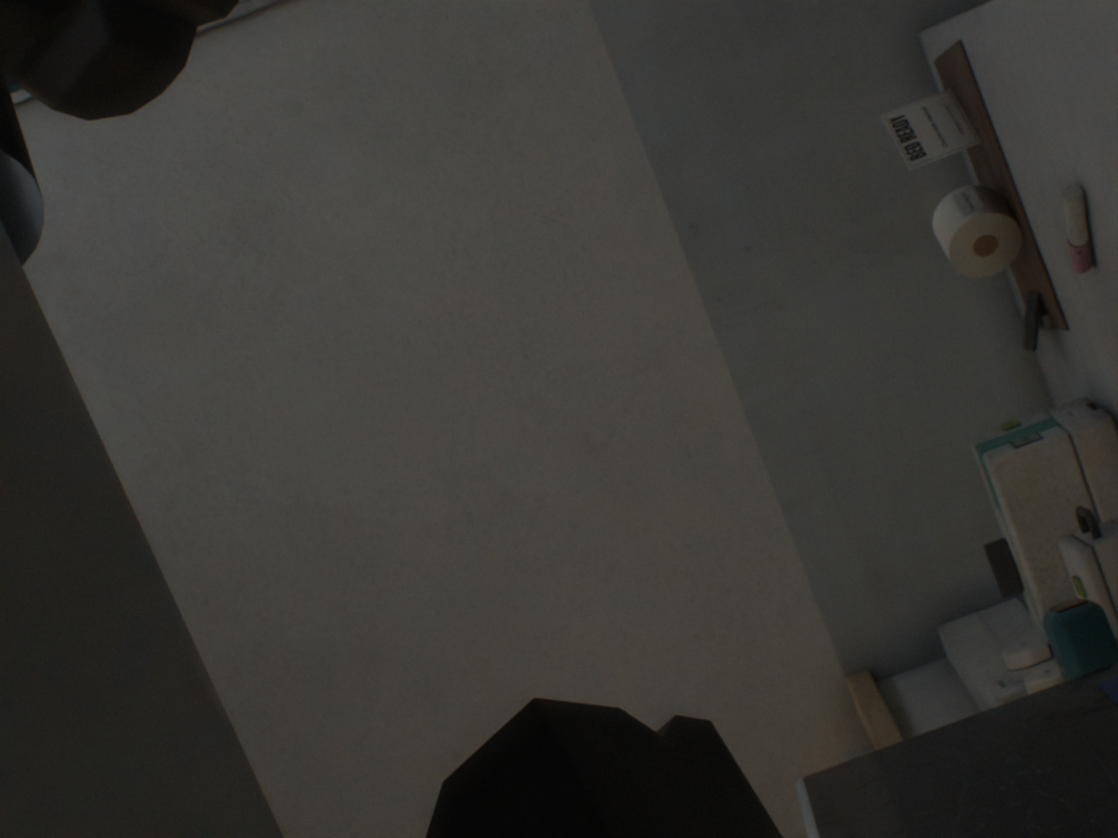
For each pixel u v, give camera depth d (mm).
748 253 2823
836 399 2839
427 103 2813
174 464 2868
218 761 75
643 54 2800
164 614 79
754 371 2838
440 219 2827
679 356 2838
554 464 2856
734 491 2854
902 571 2859
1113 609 2090
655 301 2832
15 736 68
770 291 2827
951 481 2846
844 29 2791
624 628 2876
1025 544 2425
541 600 2874
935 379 2833
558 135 2813
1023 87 2234
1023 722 1732
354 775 2904
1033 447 2408
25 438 79
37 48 153
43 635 72
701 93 2804
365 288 2839
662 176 2815
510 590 2874
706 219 2820
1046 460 2410
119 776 70
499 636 2880
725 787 117
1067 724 1681
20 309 85
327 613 2883
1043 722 1711
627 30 2798
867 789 1711
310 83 2814
